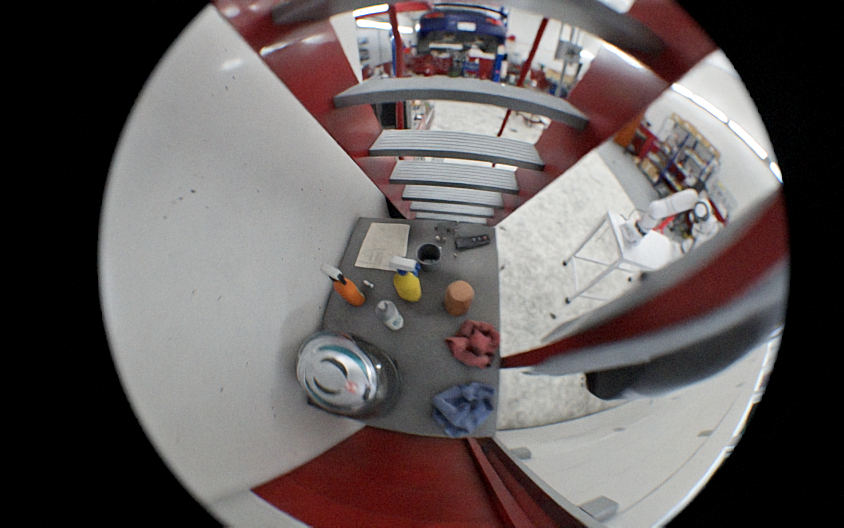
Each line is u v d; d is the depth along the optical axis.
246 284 0.339
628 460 0.295
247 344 0.322
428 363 0.642
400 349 0.663
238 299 0.310
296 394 0.483
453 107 4.287
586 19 0.098
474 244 0.887
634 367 0.282
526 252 1.967
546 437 0.848
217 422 0.151
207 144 0.165
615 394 0.283
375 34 3.106
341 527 0.147
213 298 0.235
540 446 0.727
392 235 0.908
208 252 0.224
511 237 2.060
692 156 1.809
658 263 0.976
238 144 0.246
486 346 0.641
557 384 1.295
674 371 0.145
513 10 4.176
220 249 0.256
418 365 0.636
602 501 0.144
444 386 0.601
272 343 0.418
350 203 0.886
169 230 0.123
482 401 0.537
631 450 0.352
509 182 0.832
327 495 0.262
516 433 1.016
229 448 0.143
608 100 0.222
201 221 0.198
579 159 0.362
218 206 0.237
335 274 0.528
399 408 0.551
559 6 0.094
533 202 2.381
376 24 2.826
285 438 0.357
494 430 0.514
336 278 0.532
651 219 0.841
